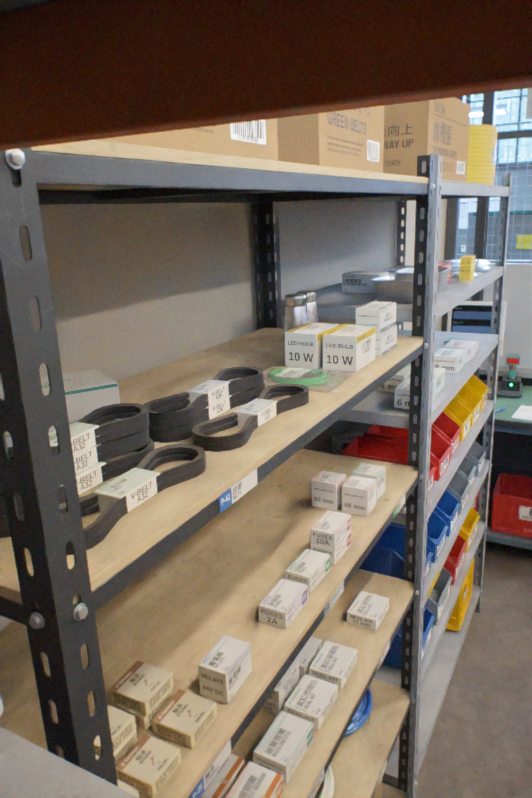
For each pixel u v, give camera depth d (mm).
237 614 1039
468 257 2028
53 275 1055
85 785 368
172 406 928
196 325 1443
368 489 1336
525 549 3452
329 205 2042
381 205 2496
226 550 1238
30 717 841
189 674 908
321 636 1497
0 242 422
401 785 1919
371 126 1193
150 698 811
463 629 2637
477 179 2081
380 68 178
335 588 1111
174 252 1342
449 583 2243
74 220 1083
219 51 200
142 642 980
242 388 1015
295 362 1254
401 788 1923
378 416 1656
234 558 1209
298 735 1167
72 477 505
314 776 1128
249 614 1038
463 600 2669
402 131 1563
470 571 2725
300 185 820
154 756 748
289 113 200
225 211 1500
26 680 909
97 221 1132
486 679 2519
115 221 1173
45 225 1029
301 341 1234
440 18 168
